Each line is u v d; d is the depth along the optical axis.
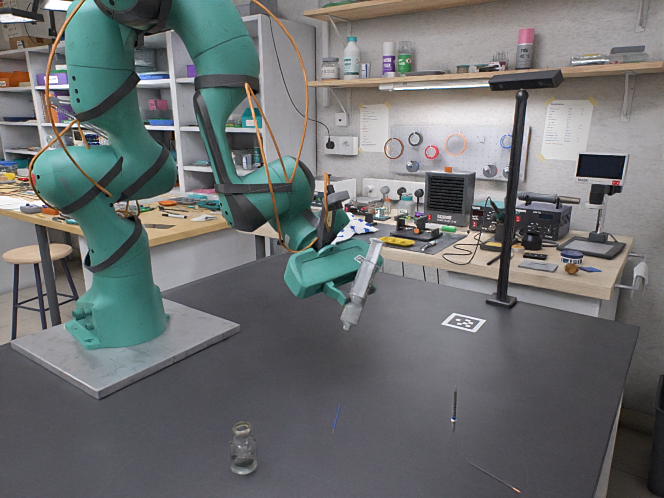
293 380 0.875
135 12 0.749
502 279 1.213
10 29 3.899
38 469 0.664
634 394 1.847
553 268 1.326
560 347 0.998
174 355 0.933
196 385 0.861
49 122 3.231
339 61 2.259
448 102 2.006
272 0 2.251
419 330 1.074
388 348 0.992
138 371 0.875
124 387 0.857
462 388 0.849
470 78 1.727
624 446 1.775
